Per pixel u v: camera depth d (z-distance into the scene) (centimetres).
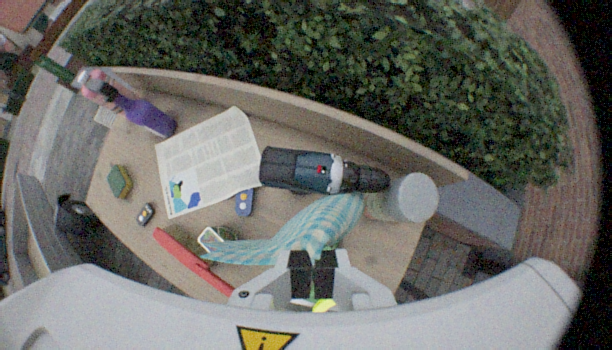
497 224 52.9
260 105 39.8
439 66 37.7
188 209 47.4
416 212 20.3
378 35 37.9
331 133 38.6
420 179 20.8
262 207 44.1
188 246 45.3
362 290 5.7
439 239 99.9
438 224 82.3
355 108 92.8
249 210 43.3
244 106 43.7
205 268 38.1
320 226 10.7
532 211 49.7
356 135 34.2
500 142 43.3
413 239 36.7
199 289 43.8
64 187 177.8
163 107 54.5
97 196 55.6
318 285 7.5
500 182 54.5
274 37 66.7
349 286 6.3
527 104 20.8
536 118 20.9
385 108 69.7
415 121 67.0
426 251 100.8
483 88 32.7
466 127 46.4
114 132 58.1
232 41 77.4
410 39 32.9
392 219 25.7
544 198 39.7
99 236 150.7
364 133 32.0
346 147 42.0
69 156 183.6
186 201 47.8
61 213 105.2
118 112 48.1
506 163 47.8
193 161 49.1
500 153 44.5
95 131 174.6
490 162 50.2
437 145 73.4
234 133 48.1
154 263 47.2
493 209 54.7
